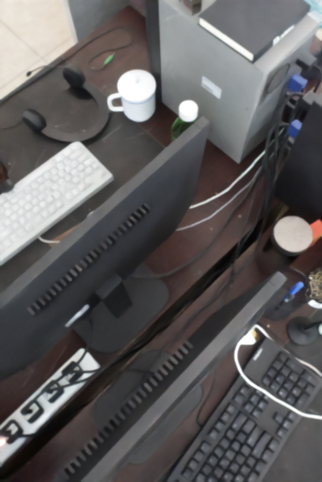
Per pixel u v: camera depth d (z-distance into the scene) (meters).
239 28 0.751
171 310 1.321
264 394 0.848
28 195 1.010
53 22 2.187
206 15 0.763
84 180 1.022
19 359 0.700
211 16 0.762
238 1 0.771
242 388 0.849
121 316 0.920
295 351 0.897
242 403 0.848
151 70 1.025
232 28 0.751
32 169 1.060
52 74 1.153
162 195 0.649
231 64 0.792
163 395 0.523
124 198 0.602
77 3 1.663
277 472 0.825
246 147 0.981
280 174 0.925
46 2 2.233
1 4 2.238
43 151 1.075
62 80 1.145
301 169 0.853
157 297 0.931
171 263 0.969
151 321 0.928
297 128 0.825
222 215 1.003
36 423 0.839
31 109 1.049
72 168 1.037
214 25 0.755
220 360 0.800
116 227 0.620
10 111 1.118
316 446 0.837
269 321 0.920
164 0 0.806
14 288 0.564
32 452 1.144
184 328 0.911
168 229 0.800
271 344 0.882
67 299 0.638
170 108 1.091
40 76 1.148
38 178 1.026
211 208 1.010
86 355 0.880
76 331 0.914
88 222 0.591
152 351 0.894
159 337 0.916
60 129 1.095
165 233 0.805
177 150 0.624
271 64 0.750
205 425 0.835
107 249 0.620
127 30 1.194
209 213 1.006
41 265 0.573
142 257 0.807
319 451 0.834
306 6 0.764
